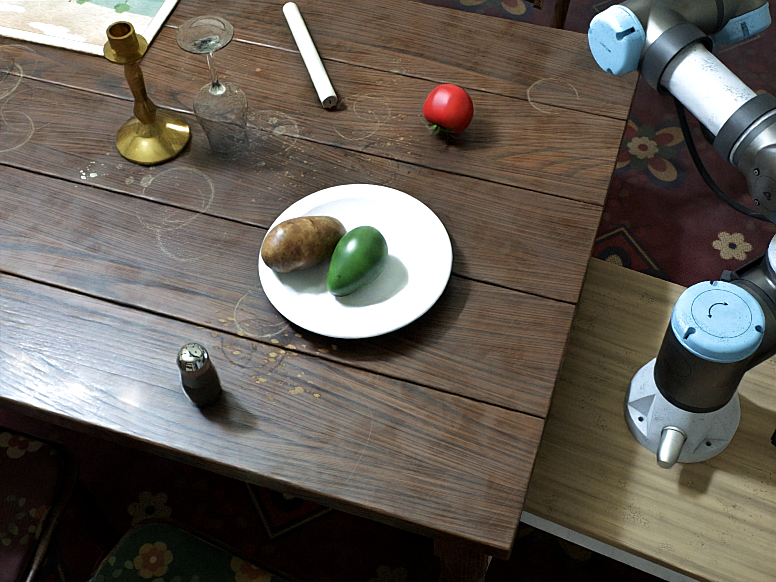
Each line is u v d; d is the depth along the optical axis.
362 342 1.100
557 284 1.137
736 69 2.400
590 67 1.343
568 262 1.155
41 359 1.100
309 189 1.232
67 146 1.287
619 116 1.289
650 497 1.120
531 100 1.312
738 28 0.974
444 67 1.352
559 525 1.125
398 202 1.176
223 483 1.814
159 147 1.262
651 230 2.123
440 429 1.035
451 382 1.067
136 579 1.246
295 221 1.103
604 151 1.254
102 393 1.072
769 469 1.135
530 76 1.337
